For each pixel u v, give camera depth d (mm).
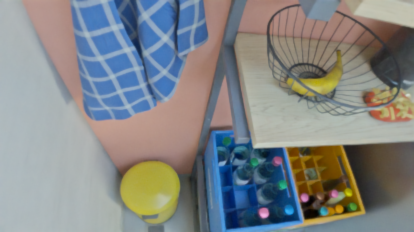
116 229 1251
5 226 369
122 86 559
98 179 982
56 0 440
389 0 185
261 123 457
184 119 944
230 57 557
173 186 1149
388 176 968
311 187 1244
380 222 998
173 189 1143
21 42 437
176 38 511
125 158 1232
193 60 657
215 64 683
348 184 1208
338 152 1148
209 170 1044
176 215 1530
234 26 528
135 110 650
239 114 484
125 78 540
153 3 406
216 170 896
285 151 999
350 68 597
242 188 1115
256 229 822
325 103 518
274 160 947
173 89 571
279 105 488
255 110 469
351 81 573
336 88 549
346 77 576
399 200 910
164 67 516
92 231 862
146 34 453
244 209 1066
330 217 938
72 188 705
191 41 513
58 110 624
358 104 539
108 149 1108
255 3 521
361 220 1111
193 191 1561
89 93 563
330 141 473
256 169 1093
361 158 1123
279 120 469
